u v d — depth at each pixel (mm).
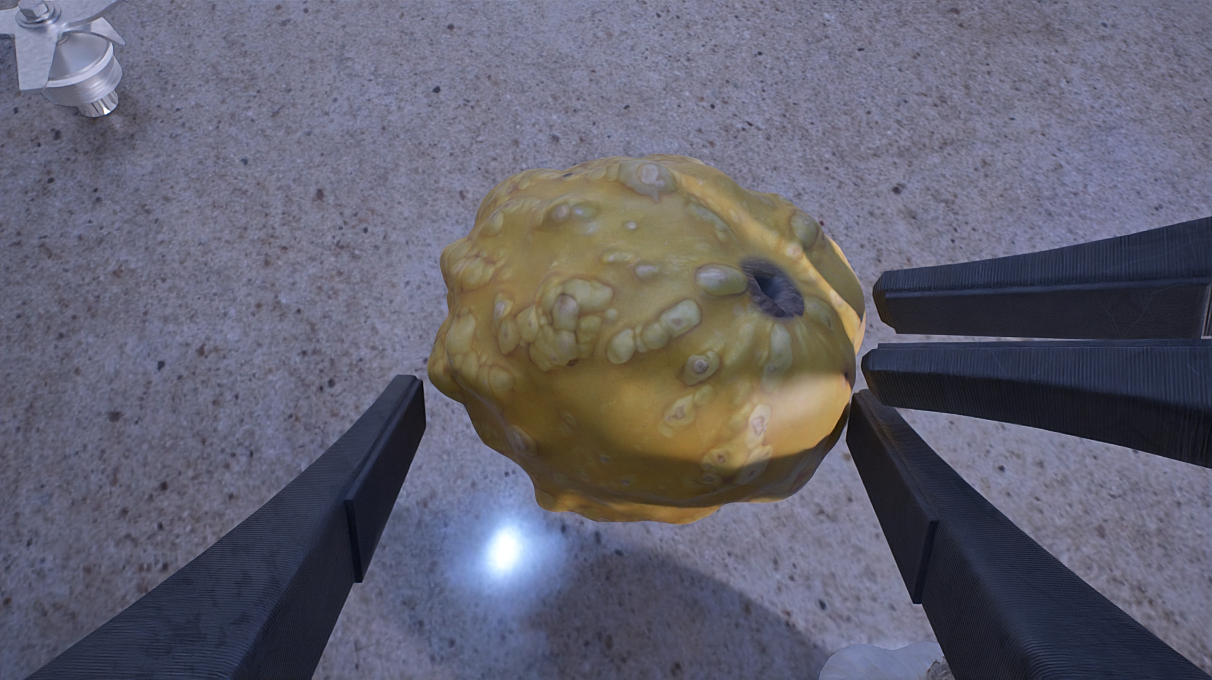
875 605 228
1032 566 91
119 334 276
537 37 362
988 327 115
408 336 276
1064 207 307
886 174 317
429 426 258
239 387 265
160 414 260
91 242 298
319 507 99
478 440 255
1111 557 235
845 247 297
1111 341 97
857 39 361
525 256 118
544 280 111
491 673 218
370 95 341
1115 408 95
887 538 116
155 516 242
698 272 107
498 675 218
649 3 375
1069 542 237
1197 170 318
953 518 100
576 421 111
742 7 373
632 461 111
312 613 92
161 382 266
